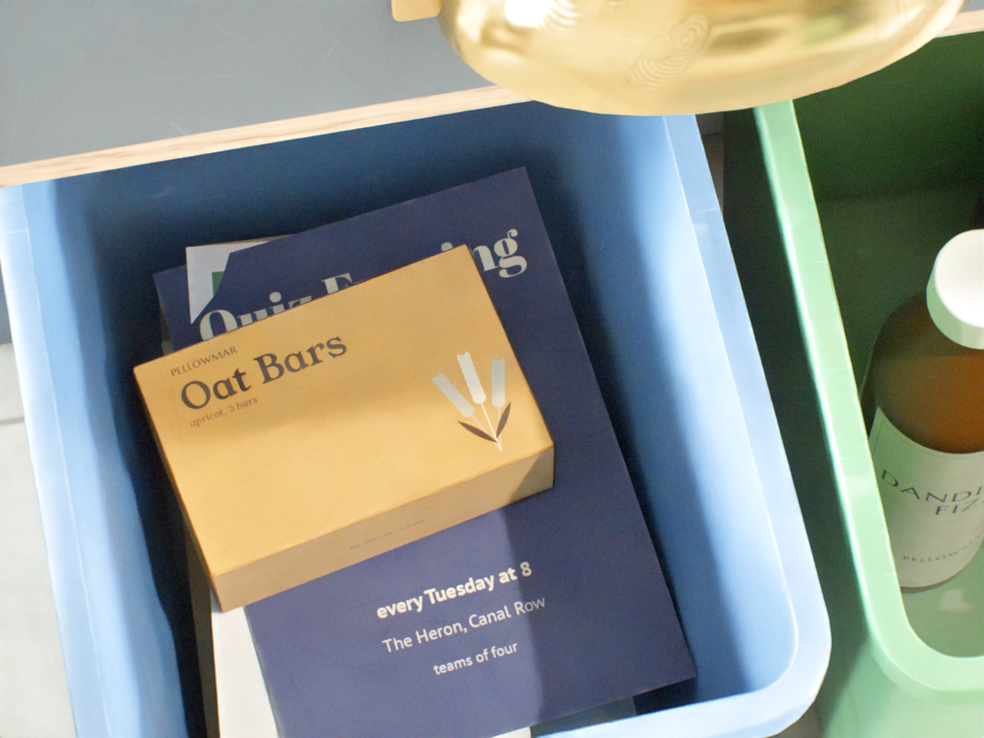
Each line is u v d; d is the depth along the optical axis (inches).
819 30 17.76
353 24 18.64
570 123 44.21
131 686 36.90
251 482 40.91
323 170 45.33
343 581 42.06
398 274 42.16
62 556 34.82
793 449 42.83
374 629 41.77
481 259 44.05
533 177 46.70
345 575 42.10
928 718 36.67
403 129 44.77
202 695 45.80
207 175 44.73
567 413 43.08
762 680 36.84
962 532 44.05
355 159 45.25
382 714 41.24
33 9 17.79
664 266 38.64
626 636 41.71
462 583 42.05
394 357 41.64
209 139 19.98
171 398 41.42
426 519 41.65
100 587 35.92
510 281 43.90
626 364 42.97
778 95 18.16
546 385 43.26
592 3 17.56
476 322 41.85
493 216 44.30
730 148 44.71
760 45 17.73
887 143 47.70
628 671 41.50
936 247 48.83
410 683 41.44
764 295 43.35
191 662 45.76
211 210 45.67
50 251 38.32
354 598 41.96
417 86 19.51
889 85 46.07
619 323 42.96
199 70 18.81
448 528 42.39
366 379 41.51
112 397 42.41
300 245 44.20
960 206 49.13
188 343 43.58
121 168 44.02
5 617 46.54
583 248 45.06
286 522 40.67
